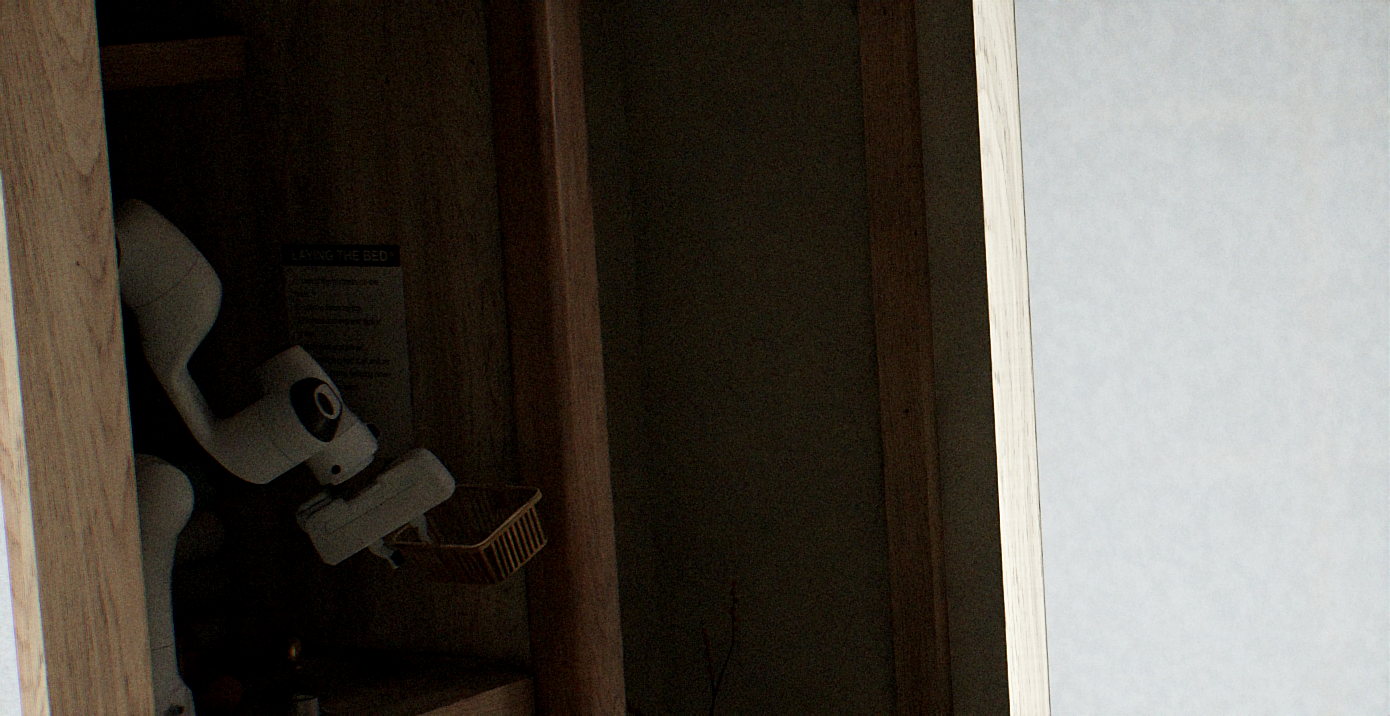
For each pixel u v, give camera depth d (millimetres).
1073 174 2231
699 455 5769
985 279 5465
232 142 4964
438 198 4801
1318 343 2165
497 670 4855
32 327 2674
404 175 4823
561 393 4720
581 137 4729
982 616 5554
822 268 5602
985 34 2246
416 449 4631
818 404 5642
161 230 4336
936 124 5468
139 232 4315
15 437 2673
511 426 4795
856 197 5553
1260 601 2209
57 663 2704
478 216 4772
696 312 5732
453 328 4820
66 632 2711
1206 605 2228
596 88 5677
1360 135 2132
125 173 5069
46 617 2693
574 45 4711
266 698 4660
